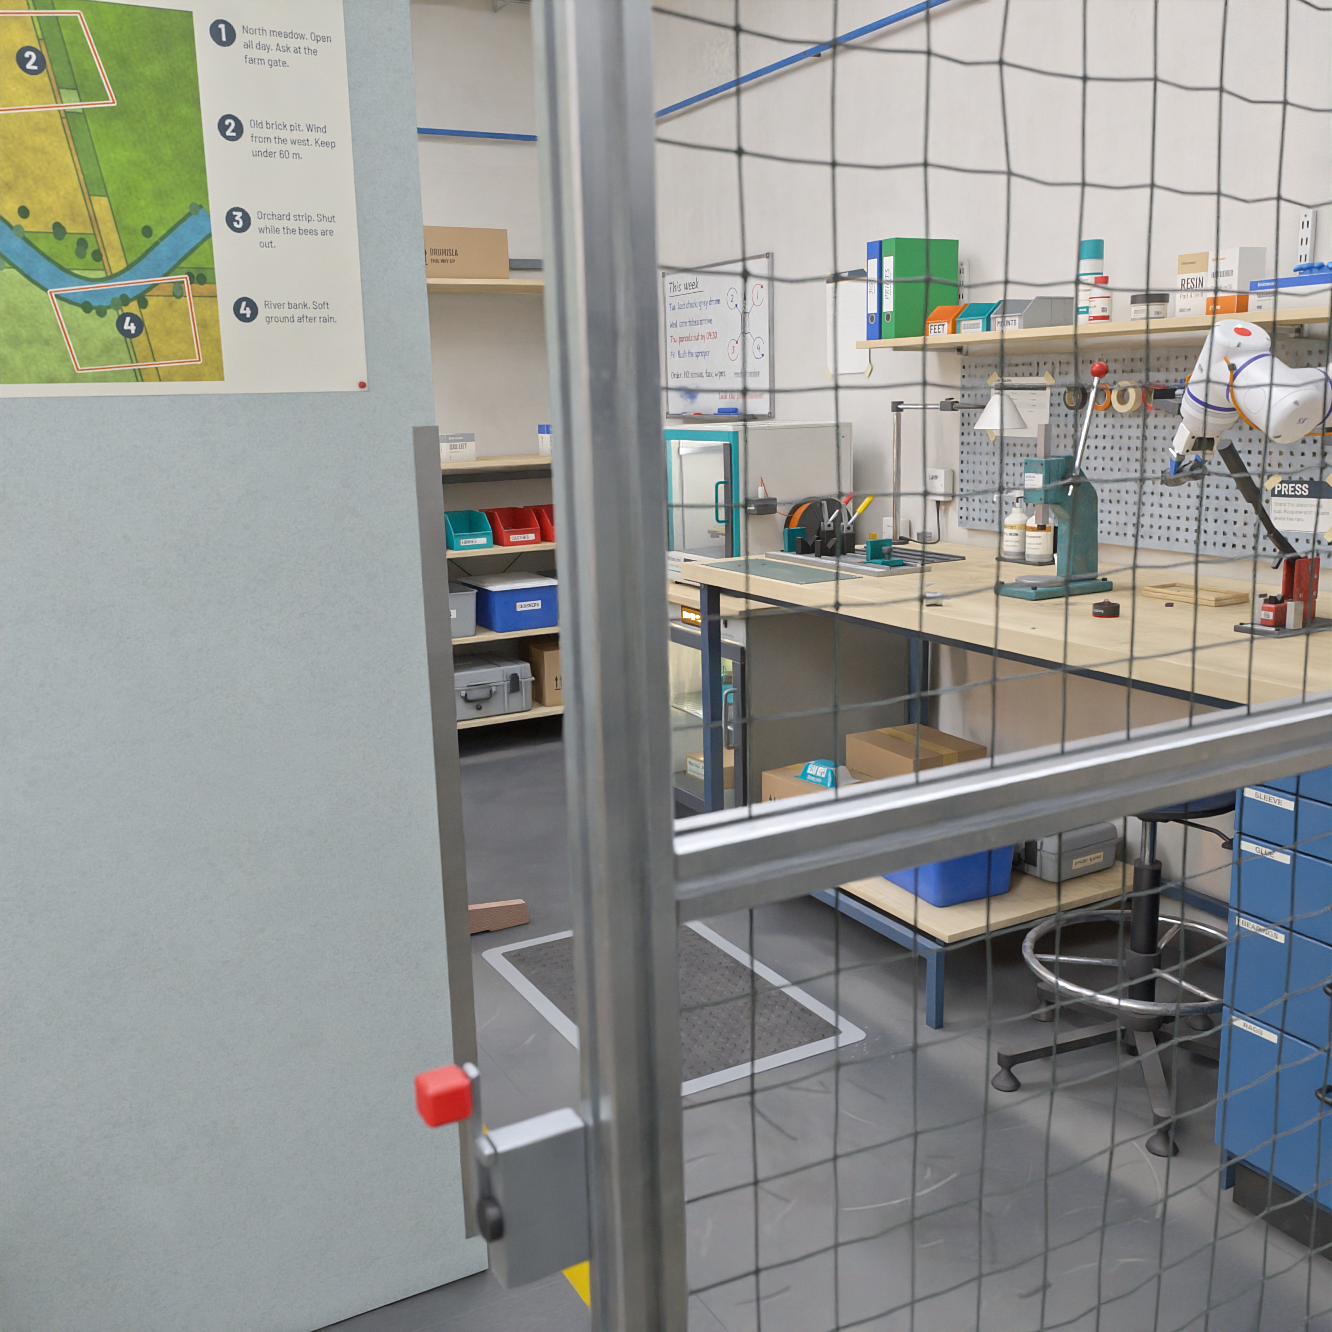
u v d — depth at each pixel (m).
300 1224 1.900
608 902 0.628
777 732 3.717
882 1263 2.058
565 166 0.568
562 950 3.234
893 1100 2.525
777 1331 1.917
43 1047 1.690
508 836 4.094
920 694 0.724
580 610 0.611
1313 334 2.656
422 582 1.827
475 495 5.278
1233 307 2.610
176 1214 1.810
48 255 1.544
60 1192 1.730
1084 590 2.730
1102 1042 2.562
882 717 3.889
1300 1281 1.991
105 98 1.545
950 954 3.161
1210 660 2.072
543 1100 2.561
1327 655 2.084
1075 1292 1.981
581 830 0.644
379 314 1.739
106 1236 1.769
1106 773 0.778
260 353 1.675
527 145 5.142
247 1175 1.850
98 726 1.657
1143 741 0.809
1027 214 3.292
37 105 1.514
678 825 0.678
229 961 1.787
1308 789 1.915
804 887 0.684
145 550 1.649
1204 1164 2.292
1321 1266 2.023
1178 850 3.118
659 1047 0.657
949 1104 2.506
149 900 1.723
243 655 1.728
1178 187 2.894
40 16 1.501
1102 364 2.640
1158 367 2.966
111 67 1.543
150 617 1.665
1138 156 2.977
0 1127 1.681
